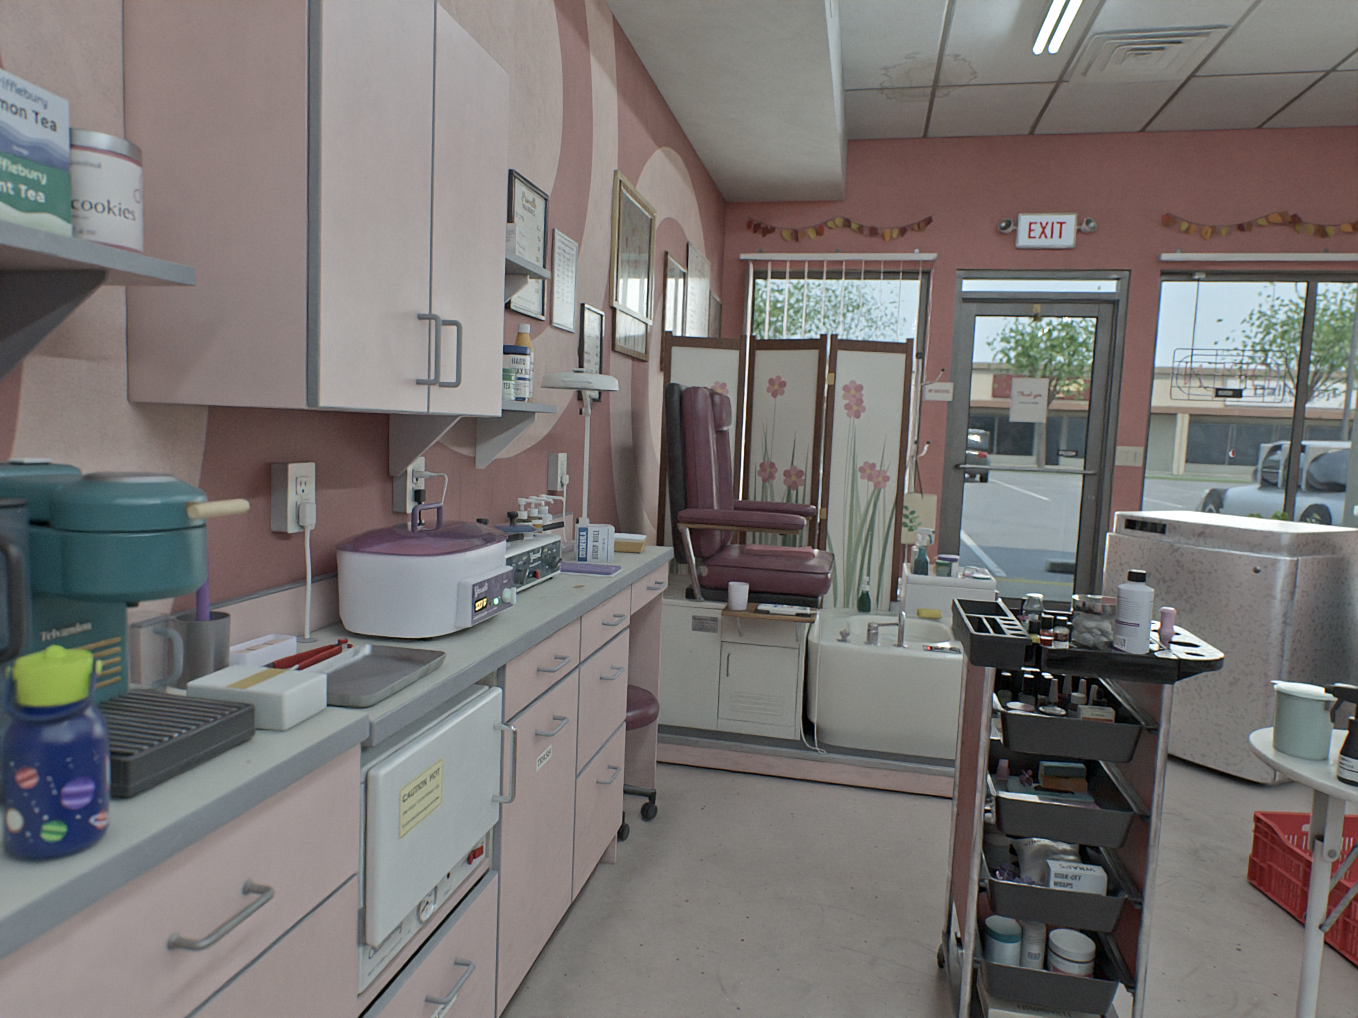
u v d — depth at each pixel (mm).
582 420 3087
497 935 1648
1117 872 1754
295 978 962
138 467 1212
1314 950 1595
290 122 1103
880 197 5478
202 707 938
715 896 2377
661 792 3039
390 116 1250
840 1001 1959
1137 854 1696
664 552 2802
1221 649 3356
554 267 2699
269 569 1494
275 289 1125
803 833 2773
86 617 916
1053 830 1677
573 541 2964
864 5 3755
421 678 1338
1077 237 5256
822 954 2133
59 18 1057
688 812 2890
